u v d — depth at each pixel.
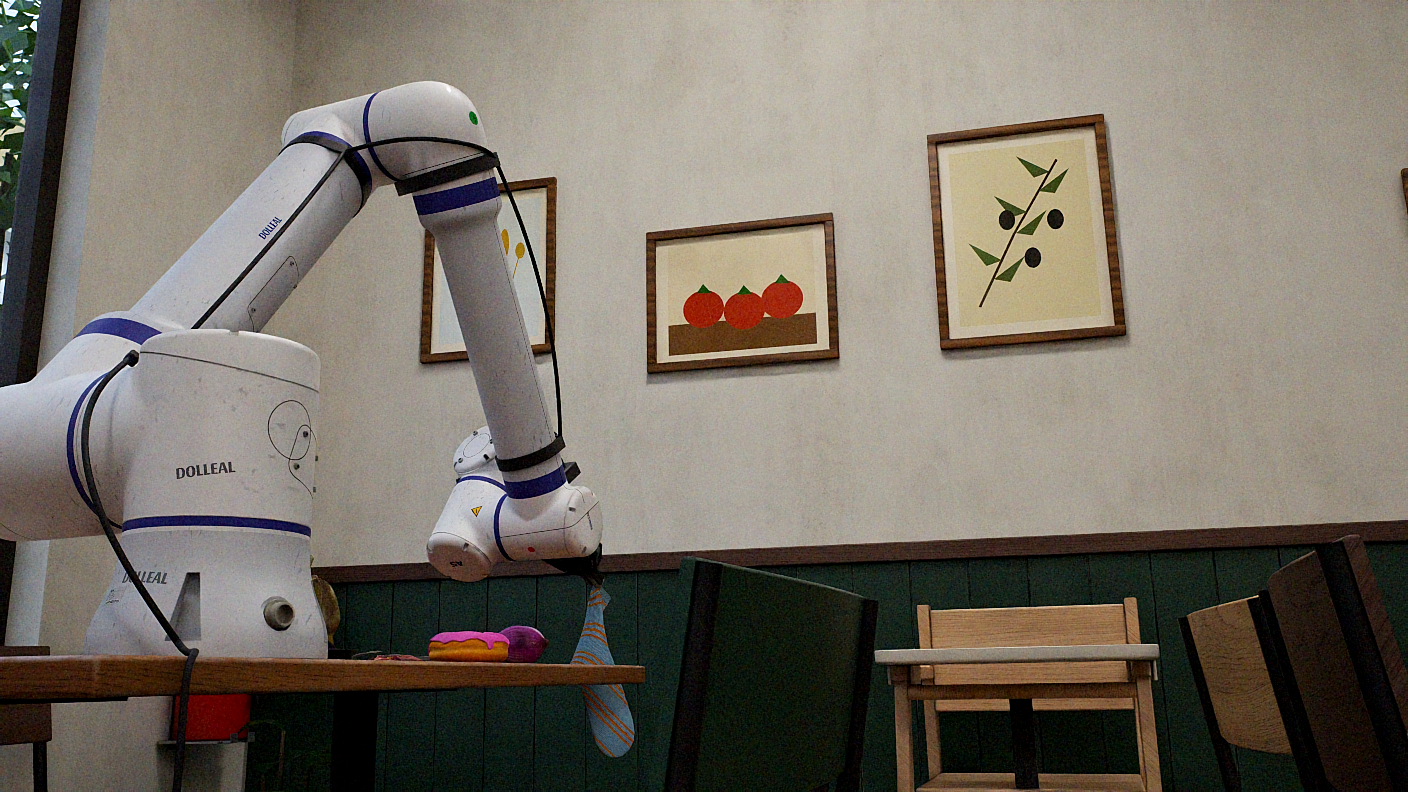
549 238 2.852
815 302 2.666
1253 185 2.492
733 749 0.811
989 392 2.531
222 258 1.324
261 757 2.743
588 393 2.757
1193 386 2.431
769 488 2.601
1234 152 2.517
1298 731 1.192
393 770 2.658
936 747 2.258
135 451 1.034
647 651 2.576
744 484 2.617
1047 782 2.010
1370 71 2.486
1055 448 2.471
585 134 2.913
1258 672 1.281
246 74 2.973
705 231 2.756
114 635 0.967
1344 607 0.698
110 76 2.502
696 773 0.767
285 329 2.999
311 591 1.067
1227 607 1.335
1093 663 2.191
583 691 1.930
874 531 2.524
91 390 1.084
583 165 2.895
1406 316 2.362
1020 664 2.230
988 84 2.686
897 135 2.712
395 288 2.947
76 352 1.168
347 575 2.780
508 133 2.967
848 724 1.118
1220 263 2.473
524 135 2.955
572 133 2.922
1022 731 1.922
